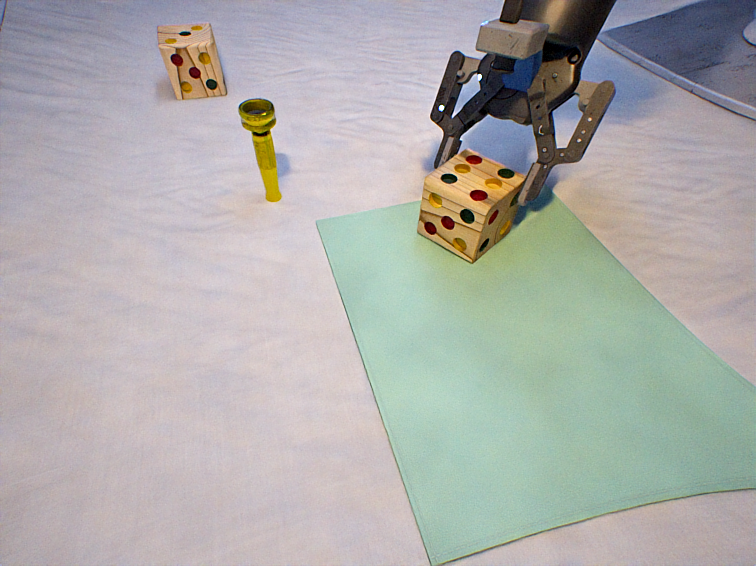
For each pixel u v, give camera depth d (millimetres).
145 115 613
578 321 385
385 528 286
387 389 343
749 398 343
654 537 288
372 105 635
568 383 347
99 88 656
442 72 696
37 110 611
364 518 290
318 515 291
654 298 401
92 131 585
